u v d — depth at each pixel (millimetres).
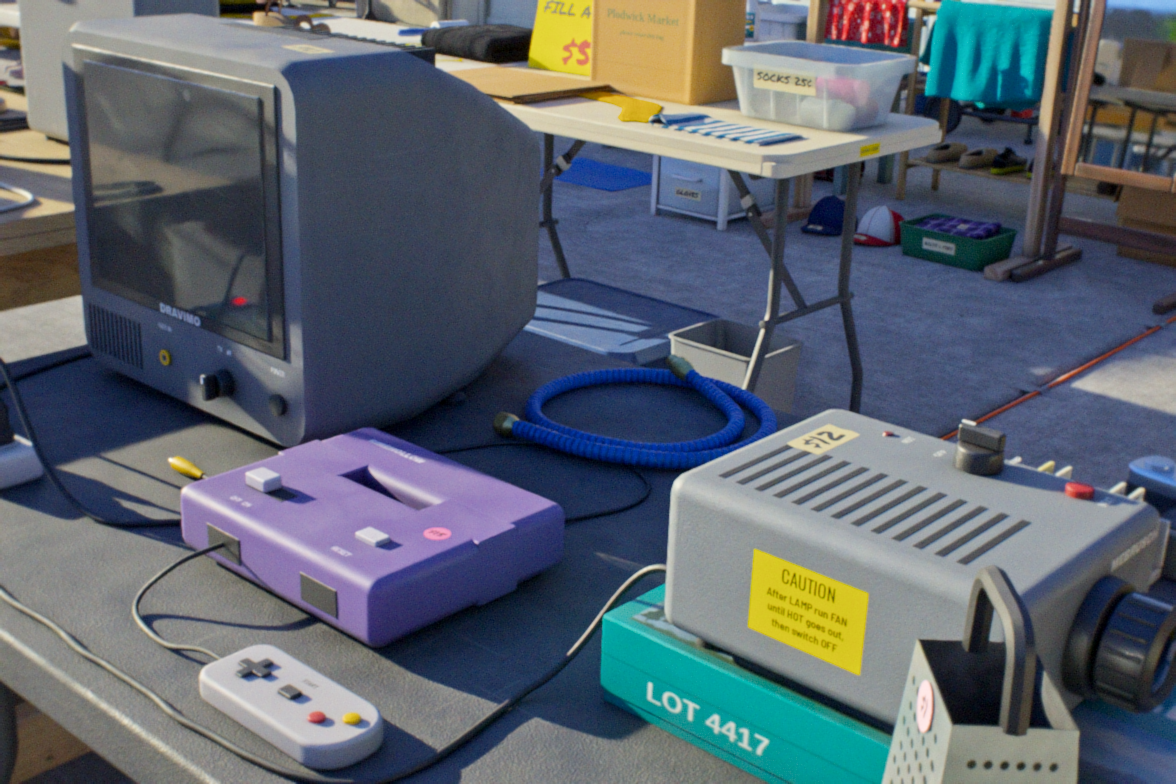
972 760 614
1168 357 4114
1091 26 4607
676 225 5334
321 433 1294
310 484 1129
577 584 1116
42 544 1148
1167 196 4926
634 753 910
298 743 880
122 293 1435
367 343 1306
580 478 1303
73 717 972
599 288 3767
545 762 897
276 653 970
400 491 1141
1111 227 4729
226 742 897
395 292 1316
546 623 1058
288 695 918
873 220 5161
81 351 1576
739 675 880
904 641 788
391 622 999
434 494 1123
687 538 876
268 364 1301
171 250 1357
